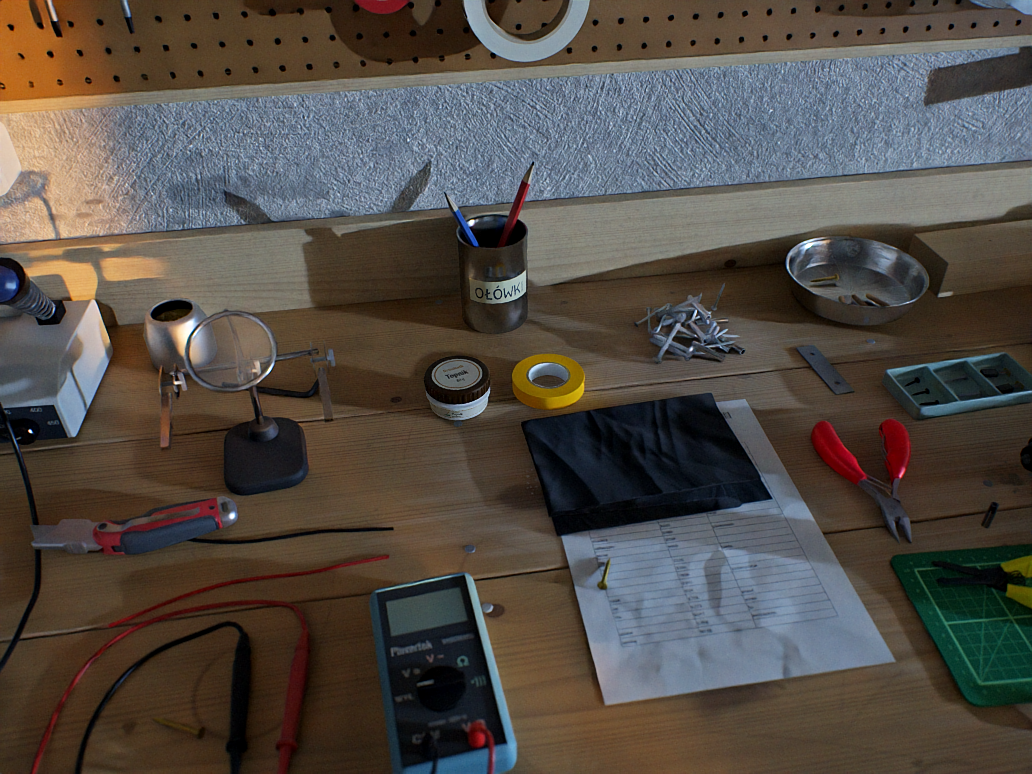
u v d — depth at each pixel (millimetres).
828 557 690
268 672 615
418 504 742
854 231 1035
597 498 738
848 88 948
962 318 952
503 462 782
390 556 697
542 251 986
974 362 874
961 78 961
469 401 810
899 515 714
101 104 812
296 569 688
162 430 678
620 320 957
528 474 769
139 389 871
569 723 582
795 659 618
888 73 944
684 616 647
